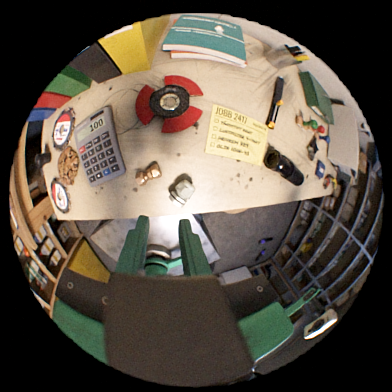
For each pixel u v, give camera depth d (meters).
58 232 0.597
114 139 0.155
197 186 0.246
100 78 0.074
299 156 0.266
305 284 1.209
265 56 0.093
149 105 0.146
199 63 0.121
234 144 0.219
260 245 1.767
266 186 0.285
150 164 0.206
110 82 0.100
